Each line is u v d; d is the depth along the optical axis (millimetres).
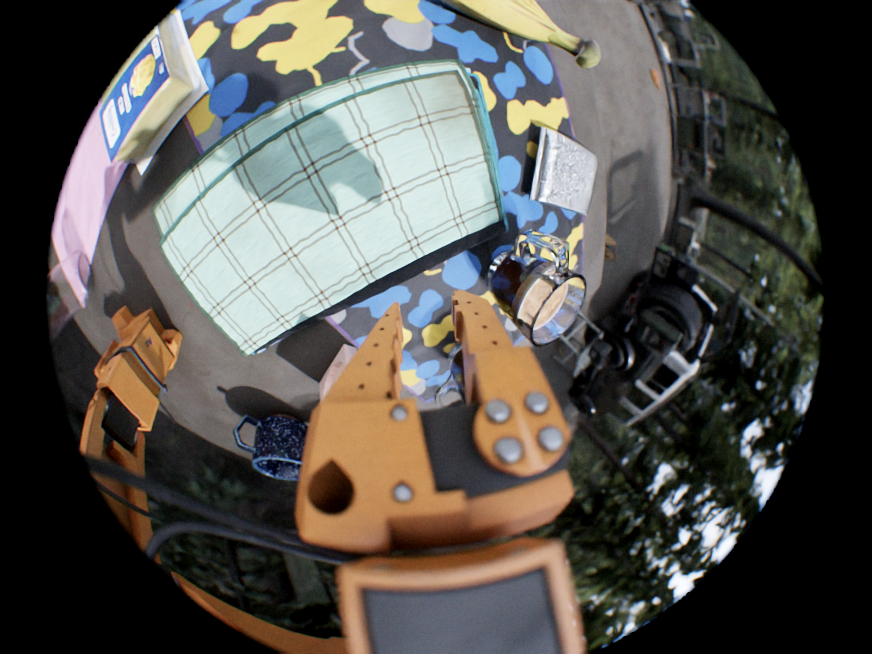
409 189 155
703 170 2347
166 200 71
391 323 94
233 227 112
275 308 157
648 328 1446
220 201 98
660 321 1335
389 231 166
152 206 66
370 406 52
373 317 213
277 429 190
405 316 229
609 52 768
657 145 1706
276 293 151
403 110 121
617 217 1957
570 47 84
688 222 2556
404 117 124
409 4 68
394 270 180
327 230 147
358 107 109
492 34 101
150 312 91
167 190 69
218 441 202
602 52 771
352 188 139
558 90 152
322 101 99
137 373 50
